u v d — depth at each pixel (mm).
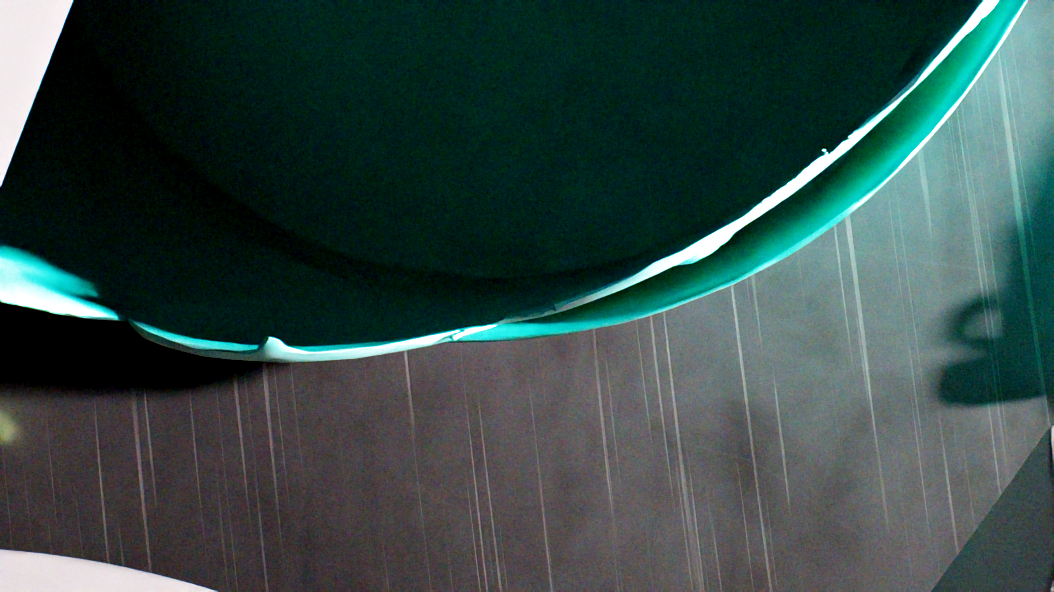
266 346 189
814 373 311
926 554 305
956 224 314
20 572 59
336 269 284
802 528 307
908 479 307
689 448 310
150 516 313
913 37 317
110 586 60
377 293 271
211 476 313
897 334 311
